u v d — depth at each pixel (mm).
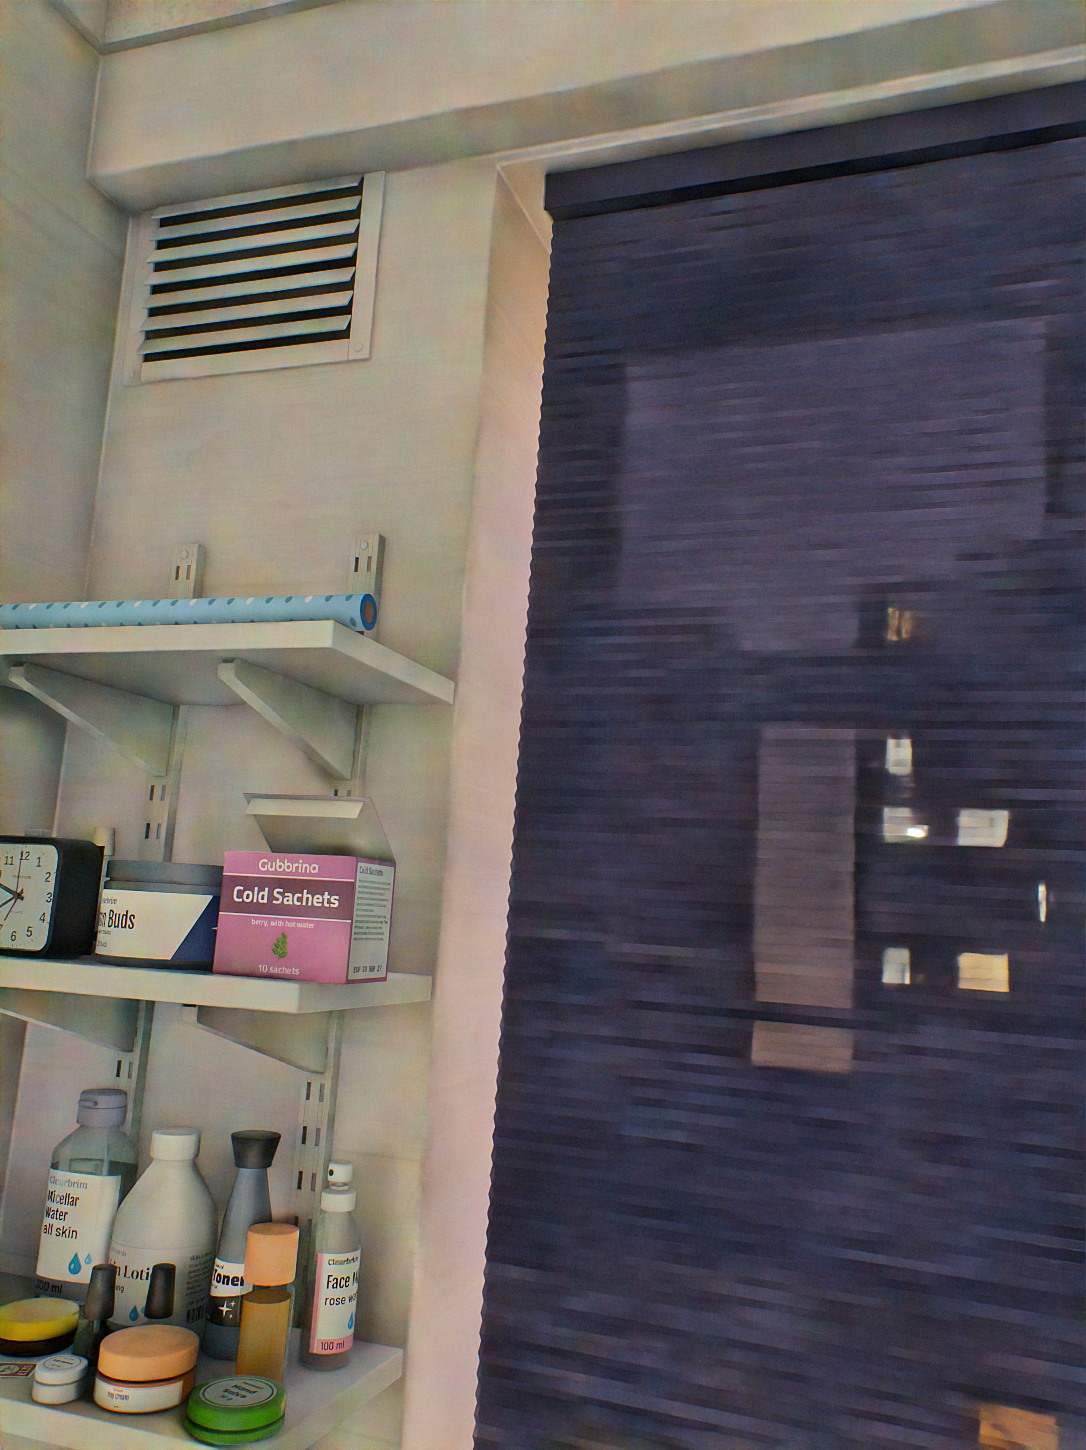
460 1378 946
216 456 1058
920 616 860
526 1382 860
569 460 982
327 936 734
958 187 910
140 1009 970
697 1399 820
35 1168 992
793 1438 796
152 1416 716
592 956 899
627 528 950
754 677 894
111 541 1081
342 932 732
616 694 928
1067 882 801
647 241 988
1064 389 854
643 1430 828
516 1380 863
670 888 887
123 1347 733
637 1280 847
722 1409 816
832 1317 802
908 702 857
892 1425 781
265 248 1078
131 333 1111
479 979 979
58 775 1050
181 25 1062
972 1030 801
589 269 1004
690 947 874
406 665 845
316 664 801
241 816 984
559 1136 887
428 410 992
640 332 978
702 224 976
